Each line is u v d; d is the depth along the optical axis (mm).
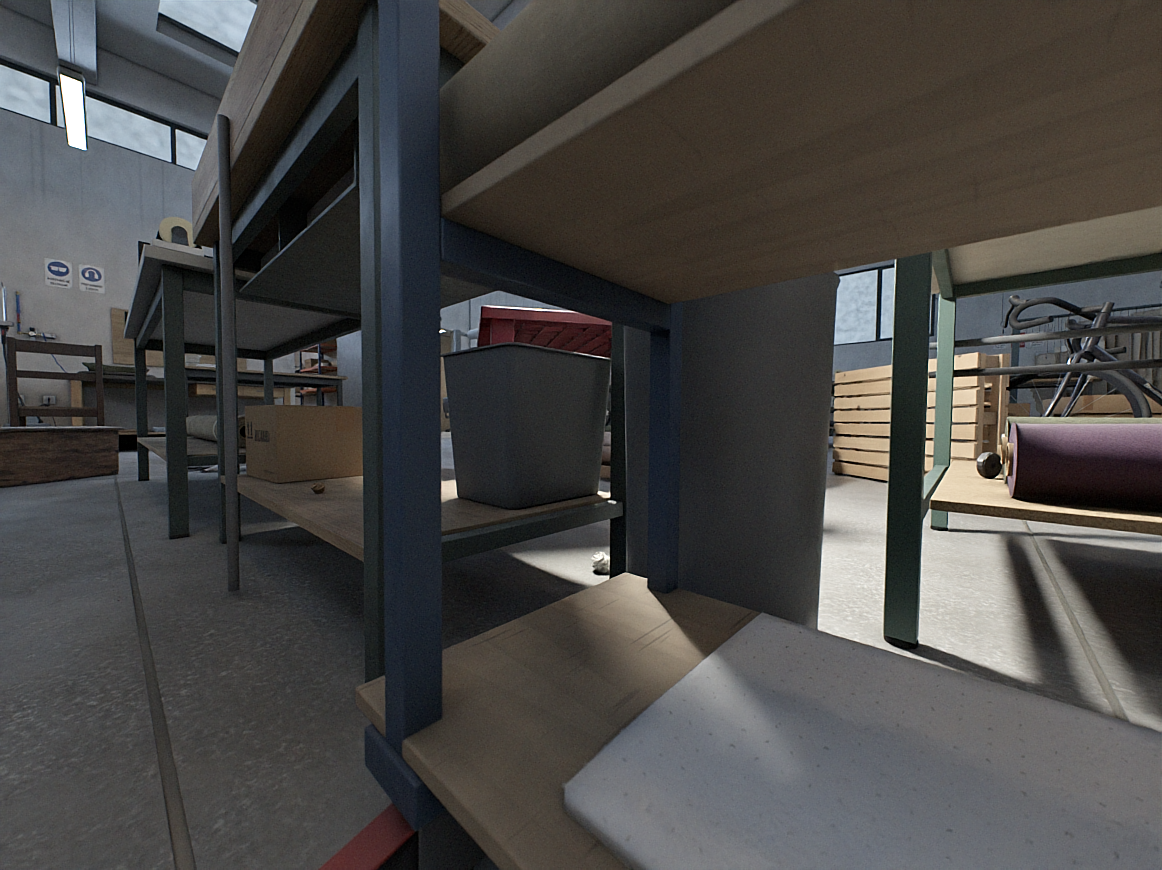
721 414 583
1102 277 1252
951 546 1307
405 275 285
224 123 869
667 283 449
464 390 872
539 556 1184
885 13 151
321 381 4264
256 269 1324
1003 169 243
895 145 222
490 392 814
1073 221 305
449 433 11442
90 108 5108
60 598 890
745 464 580
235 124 851
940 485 885
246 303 1736
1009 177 251
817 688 330
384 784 304
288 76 646
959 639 747
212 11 4817
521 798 248
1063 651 709
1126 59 169
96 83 5025
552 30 244
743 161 237
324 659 671
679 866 198
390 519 299
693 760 259
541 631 445
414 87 285
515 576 1032
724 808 227
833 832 215
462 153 321
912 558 704
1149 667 665
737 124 208
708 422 589
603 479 2737
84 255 5036
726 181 257
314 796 428
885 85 183
